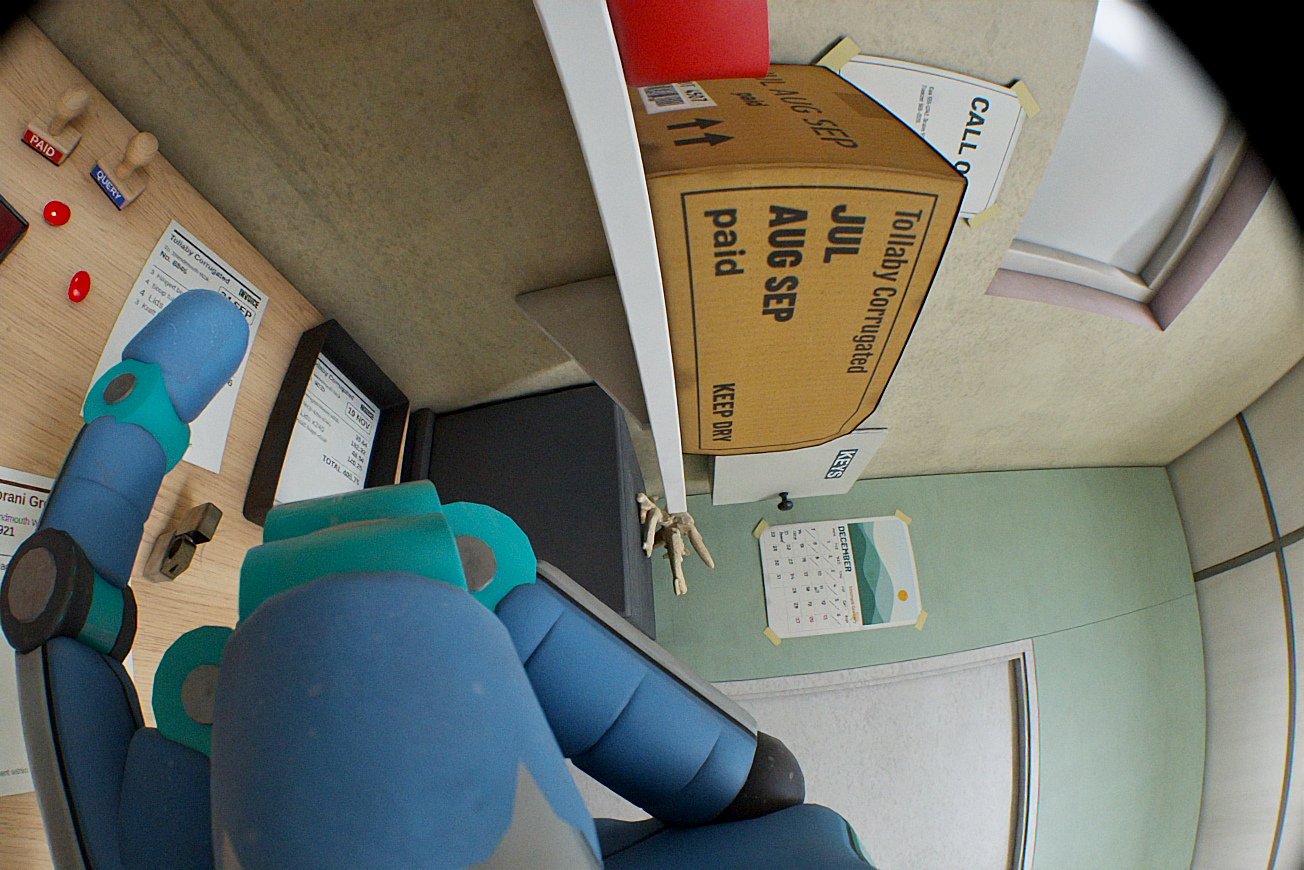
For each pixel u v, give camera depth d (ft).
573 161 1.028
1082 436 2.163
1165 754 1.681
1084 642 2.334
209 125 0.612
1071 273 1.121
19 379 0.416
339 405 1.594
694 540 2.592
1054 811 2.072
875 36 0.496
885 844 2.574
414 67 0.673
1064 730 2.229
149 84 0.374
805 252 0.623
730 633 3.180
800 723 3.001
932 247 0.548
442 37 0.604
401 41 0.589
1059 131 0.470
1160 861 1.323
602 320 1.426
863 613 2.955
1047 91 0.369
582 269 1.457
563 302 1.491
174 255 0.788
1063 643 2.407
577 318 1.454
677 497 1.389
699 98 0.602
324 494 1.509
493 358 1.922
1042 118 0.469
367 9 0.472
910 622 2.847
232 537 1.118
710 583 3.306
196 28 0.303
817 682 2.936
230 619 1.086
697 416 1.114
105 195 0.488
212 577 1.035
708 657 3.175
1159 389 1.348
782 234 0.596
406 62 0.653
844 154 0.464
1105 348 1.283
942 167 0.421
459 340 1.785
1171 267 0.672
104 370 0.653
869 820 2.665
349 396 1.654
